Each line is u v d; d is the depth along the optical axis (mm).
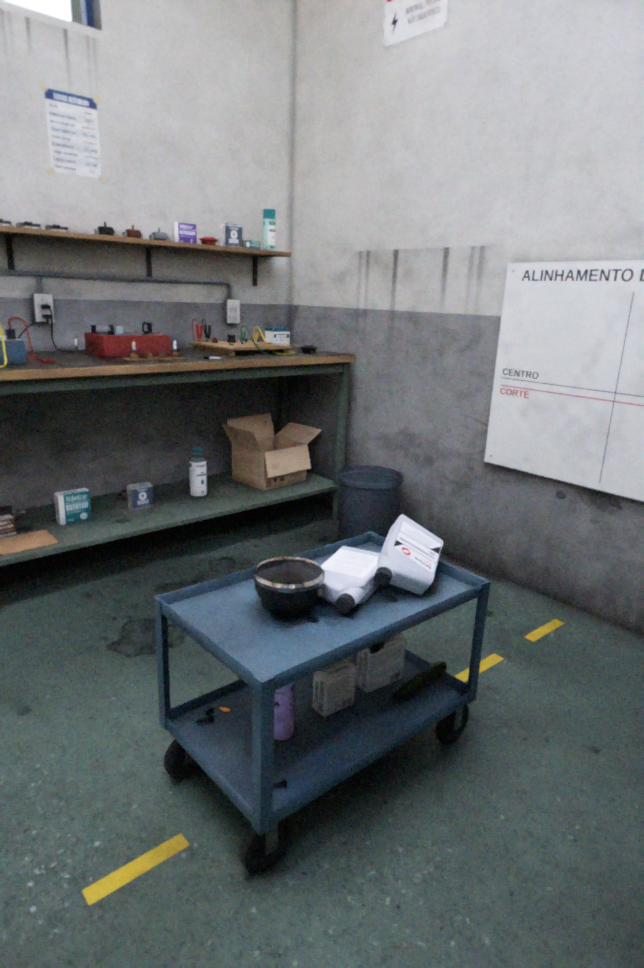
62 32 2509
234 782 1351
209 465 3450
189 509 2867
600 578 2401
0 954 1146
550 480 2490
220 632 1343
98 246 2790
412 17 2623
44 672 1966
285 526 3262
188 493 3092
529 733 1766
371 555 1619
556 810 1505
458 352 2721
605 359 2227
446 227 2664
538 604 2519
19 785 1524
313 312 3392
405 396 2992
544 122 2279
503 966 1153
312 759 1425
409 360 2937
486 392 2647
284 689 1438
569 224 2269
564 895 1293
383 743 1440
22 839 1378
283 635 1339
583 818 1485
